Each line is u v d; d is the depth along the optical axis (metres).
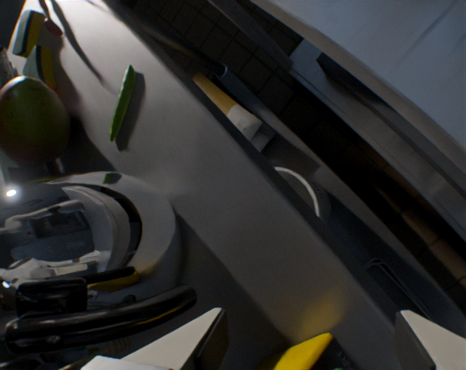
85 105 0.343
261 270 0.211
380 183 0.938
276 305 0.205
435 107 0.121
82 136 0.349
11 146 0.283
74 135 0.362
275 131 0.896
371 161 0.952
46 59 0.393
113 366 0.068
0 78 0.440
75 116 0.359
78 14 0.353
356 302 0.172
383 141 0.796
